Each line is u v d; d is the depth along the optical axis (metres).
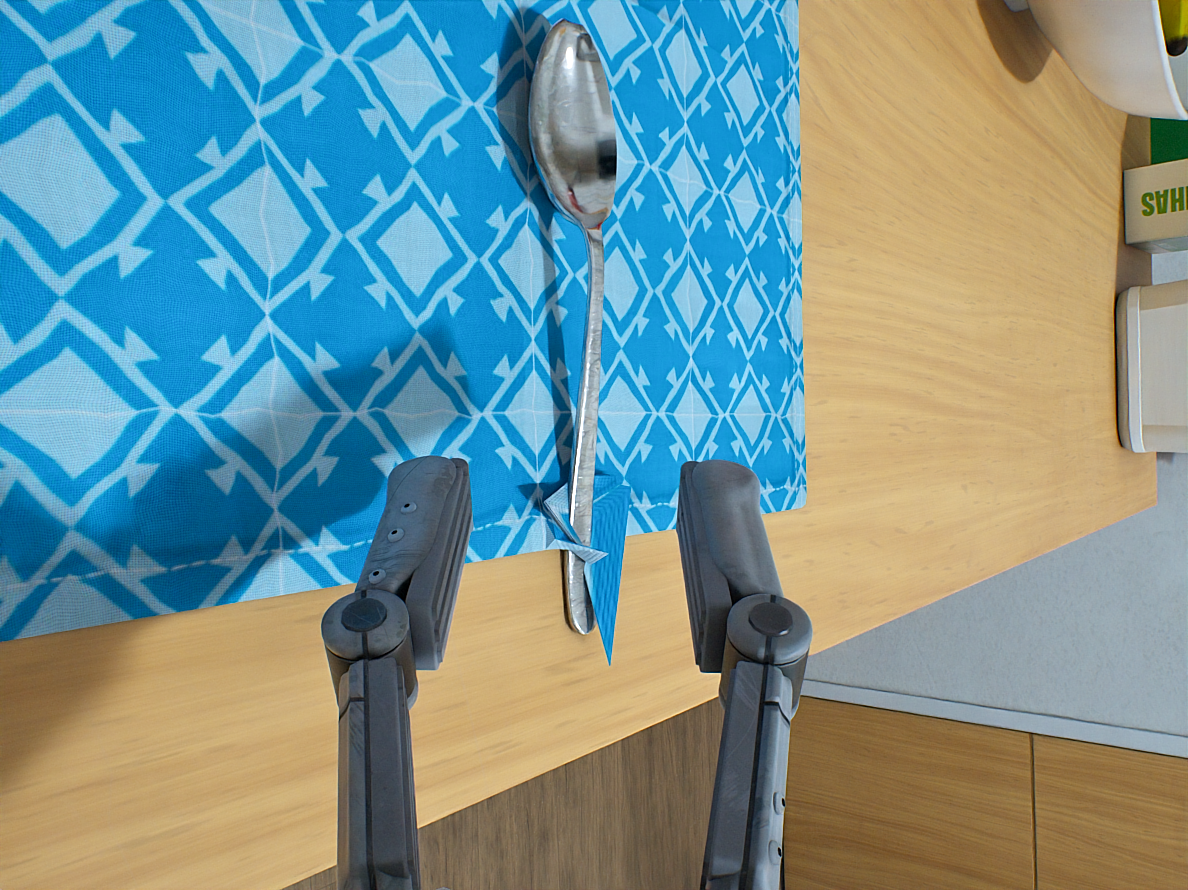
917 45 0.407
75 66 0.136
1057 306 0.595
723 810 0.107
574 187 0.217
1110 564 1.719
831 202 0.337
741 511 0.152
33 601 0.131
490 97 0.202
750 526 0.149
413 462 0.160
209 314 0.151
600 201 0.218
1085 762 1.755
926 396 0.410
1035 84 0.560
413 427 0.184
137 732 0.143
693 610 0.145
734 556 0.141
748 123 0.290
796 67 0.314
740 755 0.113
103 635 0.139
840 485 0.340
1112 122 0.740
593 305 0.209
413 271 0.185
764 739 0.115
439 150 0.191
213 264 0.152
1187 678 1.649
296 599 0.164
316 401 0.167
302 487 0.165
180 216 0.148
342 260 0.172
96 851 0.138
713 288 0.272
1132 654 1.701
